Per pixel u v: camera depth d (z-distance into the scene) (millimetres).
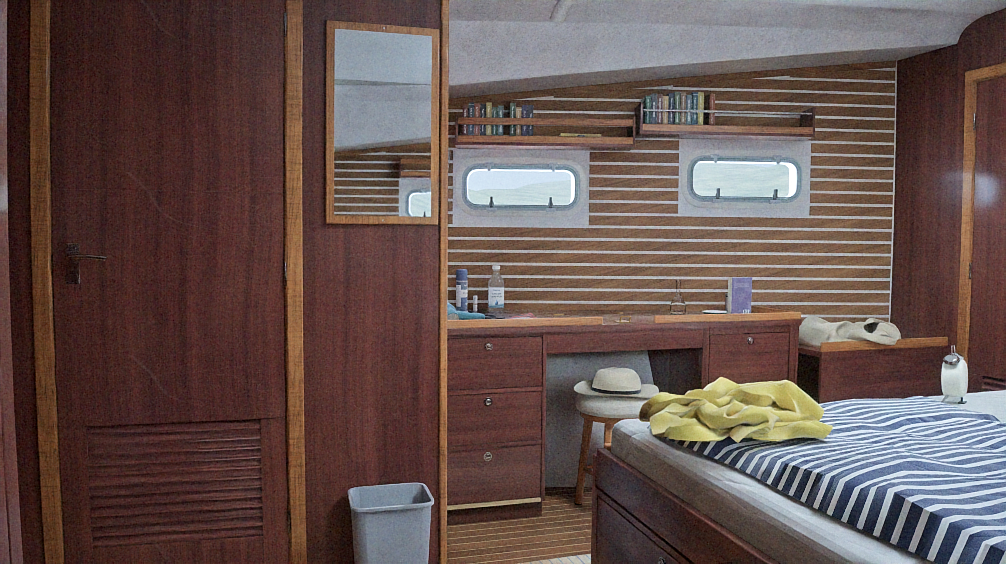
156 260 2079
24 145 1967
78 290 2025
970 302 3017
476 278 3407
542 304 3418
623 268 3415
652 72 3176
